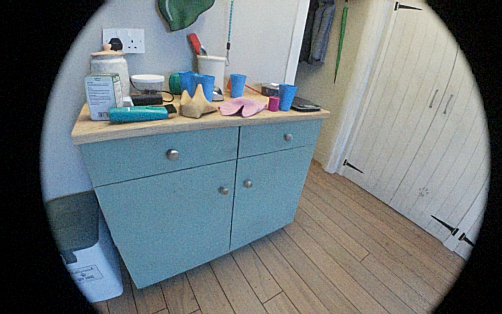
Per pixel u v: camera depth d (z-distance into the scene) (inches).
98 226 26.98
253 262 43.68
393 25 55.71
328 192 71.77
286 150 35.66
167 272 33.04
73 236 23.67
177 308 32.64
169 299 33.72
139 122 19.84
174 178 25.28
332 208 64.19
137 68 29.04
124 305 30.63
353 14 65.38
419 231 59.25
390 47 58.45
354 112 71.15
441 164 53.07
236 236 39.67
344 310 36.35
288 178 40.37
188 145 24.24
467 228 47.93
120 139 19.29
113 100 18.47
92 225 26.18
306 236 52.48
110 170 20.04
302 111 33.68
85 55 23.77
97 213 28.45
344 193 72.67
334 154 80.70
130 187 22.30
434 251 52.04
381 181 69.96
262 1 34.74
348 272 44.28
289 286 39.84
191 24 28.70
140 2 24.65
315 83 86.10
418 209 60.48
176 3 26.07
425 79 52.42
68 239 22.97
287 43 42.43
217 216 33.52
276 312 34.89
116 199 21.89
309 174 80.93
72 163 29.19
